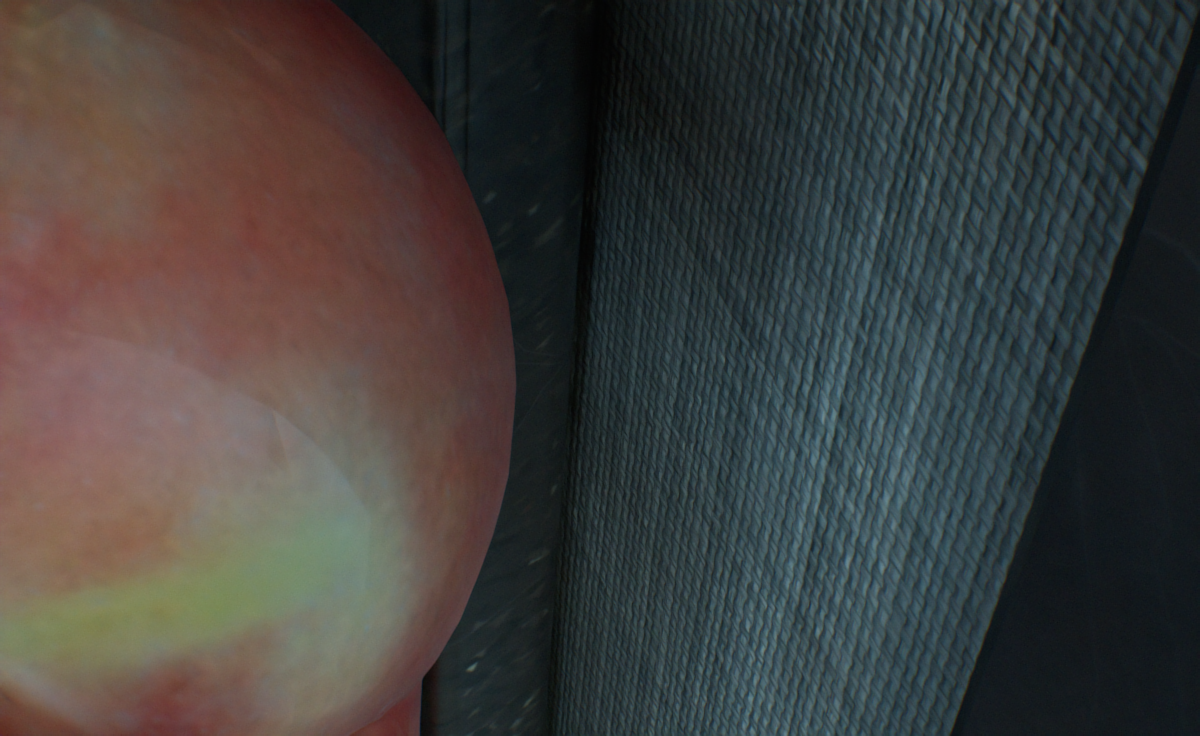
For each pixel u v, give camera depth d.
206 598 0.123
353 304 0.126
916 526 0.197
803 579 0.225
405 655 0.134
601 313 0.257
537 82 0.223
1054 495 0.153
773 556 0.231
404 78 0.145
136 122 0.119
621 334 0.253
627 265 0.244
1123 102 0.147
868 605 0.212
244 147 0.123
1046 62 0.154
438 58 0.216
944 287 0.179
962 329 0.178
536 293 0.248
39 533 0.116
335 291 0.125
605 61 0.231
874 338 0.193
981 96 0.164
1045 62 0.154
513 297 0.247
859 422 0.201
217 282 0.120
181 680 0.123
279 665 0.125
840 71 0.183
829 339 0.202
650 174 0.230
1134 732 0.152
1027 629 0.162
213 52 0.125
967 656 0.195
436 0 0.211
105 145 0.117
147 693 0.123
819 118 0.190
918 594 0.201
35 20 0.117
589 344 0.264
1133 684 0.150
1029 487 0.176
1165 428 0.137
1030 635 0.162
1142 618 0.147
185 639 0.123
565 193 0.237
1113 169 0.151
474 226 0.140
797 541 0.224
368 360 0.126
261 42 0.129
